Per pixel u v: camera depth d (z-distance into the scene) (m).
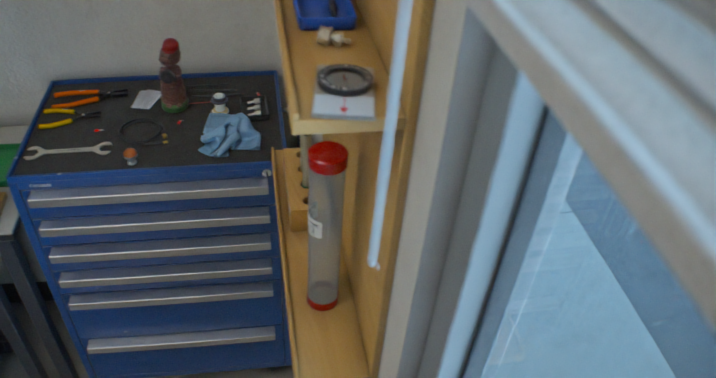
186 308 1.588
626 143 0.176
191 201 1.356
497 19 0.258
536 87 0.227
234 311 1.630
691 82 0.144
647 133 0.168
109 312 1.548
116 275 1.433
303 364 0.829
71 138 1.367
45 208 1.293
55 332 1.611
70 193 1.259
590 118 0.190
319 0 0.753
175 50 1.380
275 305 1.643
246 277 1.550
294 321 0.889
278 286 1.594
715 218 0.140
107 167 1.289
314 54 0.637
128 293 1.504
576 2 0.198
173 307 1.577
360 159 0.803
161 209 1.355
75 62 1.559
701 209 0.143
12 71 1.536
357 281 0.887
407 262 0.624
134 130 1.409
